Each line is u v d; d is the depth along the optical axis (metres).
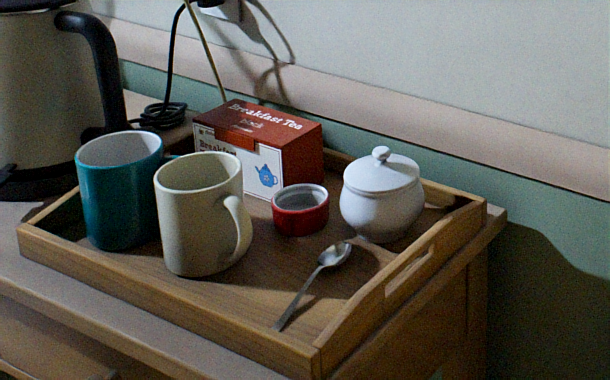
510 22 0.937
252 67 1.146
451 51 0.987
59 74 0.986
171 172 0.865
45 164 0.995
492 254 1.038
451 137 1.011
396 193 0.878
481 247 0.942
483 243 0.944
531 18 0.922
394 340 0.863
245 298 0.817
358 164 0.910
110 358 0.845
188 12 1.189
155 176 0.837
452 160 1.029
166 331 0.788
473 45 0.969
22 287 0.848
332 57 1.080
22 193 0.986
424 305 0.852
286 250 0.888
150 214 0.889
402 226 0.889
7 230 0.935
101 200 0.863
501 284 1.043
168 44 1.217
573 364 1.021
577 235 0.969
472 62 0.976
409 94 1.035
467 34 0.969
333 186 1.007
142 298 0.808
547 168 0.956
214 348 0.767
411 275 0.834
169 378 0.806
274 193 0.965
